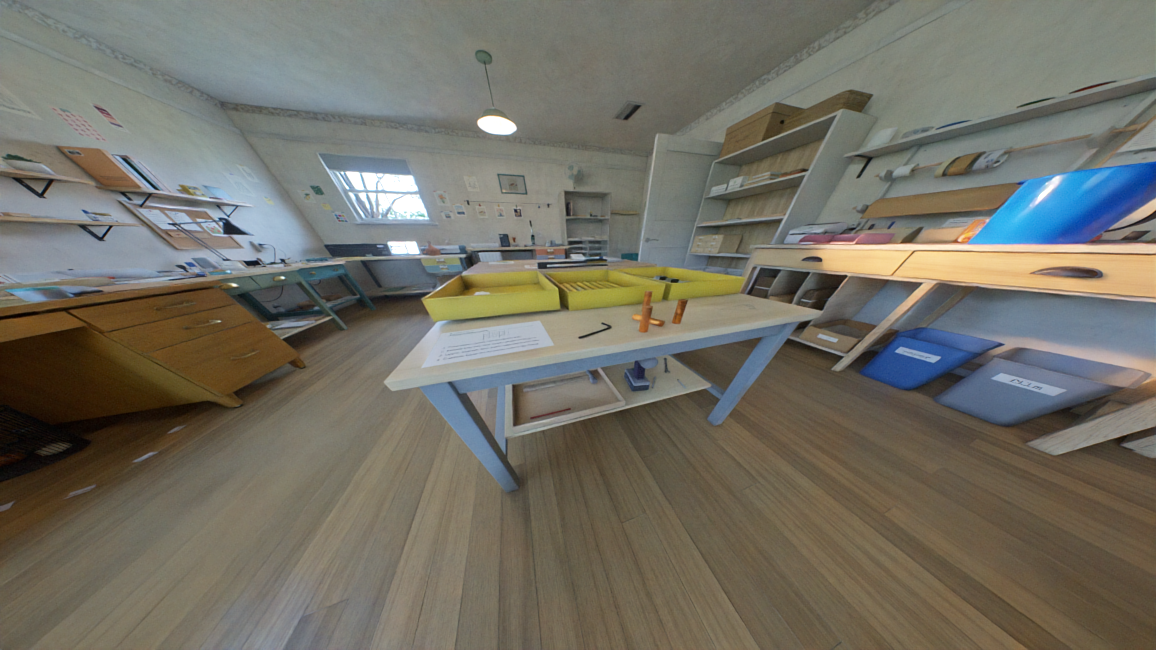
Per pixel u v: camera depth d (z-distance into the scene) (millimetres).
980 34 968
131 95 1426
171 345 869
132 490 685
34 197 1052
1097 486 657
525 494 658
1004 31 924
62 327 668
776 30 1316
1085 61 814
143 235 1343
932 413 939
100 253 1188
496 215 2964
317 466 752
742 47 1429
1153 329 808
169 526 595
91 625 440
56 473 741
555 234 3413
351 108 2000
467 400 402
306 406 1036
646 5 1166
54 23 1195
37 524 604
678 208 2217
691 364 1340
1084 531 557
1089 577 482
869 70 1255
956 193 1026
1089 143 786
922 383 1039
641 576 493
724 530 570
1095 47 797
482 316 494
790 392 1081
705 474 707
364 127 2221
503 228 3147
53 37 1200
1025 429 854
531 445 818
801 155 1595
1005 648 401
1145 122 724
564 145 2768
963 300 1143
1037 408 793
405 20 1225
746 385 722
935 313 1189
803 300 1393
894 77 1186
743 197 2034
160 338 841
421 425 916
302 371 1328
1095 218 649
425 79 1663
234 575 504
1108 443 792
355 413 988
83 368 774
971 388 906
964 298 1139
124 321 774
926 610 443
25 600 473
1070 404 745
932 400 1014
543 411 725
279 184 2272
